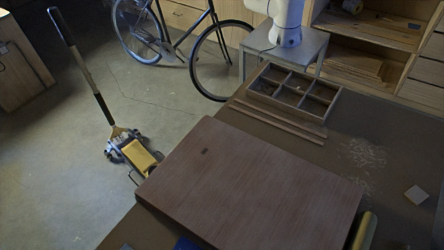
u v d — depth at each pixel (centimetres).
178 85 265.4
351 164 98.6
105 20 349.5
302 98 115.2
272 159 95.5
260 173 92.2
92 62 294.7
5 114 250.7
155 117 240.4
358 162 98.9
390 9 233.1
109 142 206.4
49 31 338.4
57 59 300.9
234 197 87.2
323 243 77.4
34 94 262.8
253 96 120.2
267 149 98.2
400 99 235.4
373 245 81.2
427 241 81.4
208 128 105.4
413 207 87.9
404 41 209.5
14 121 244.7
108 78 276.6
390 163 98.2
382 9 236.3
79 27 341.4
